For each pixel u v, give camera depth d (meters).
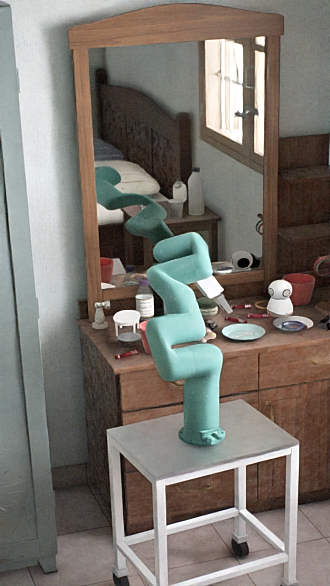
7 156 2.931
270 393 3.609
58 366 3.844
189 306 3.087
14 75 2.851
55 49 3.399
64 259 3.689
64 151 3.538
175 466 3.028
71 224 3.646
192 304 3.094
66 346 3.822
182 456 3.079
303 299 3.826
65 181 3.580
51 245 3.655
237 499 3.529
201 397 3.084
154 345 3.042
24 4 3.317
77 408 3.935
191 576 3.529
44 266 3.678
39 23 3.353
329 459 3.791
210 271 3.169
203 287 3.628
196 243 3.214
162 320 3.050
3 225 3.010
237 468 3.479
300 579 3.503
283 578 3.371
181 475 3.016
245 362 3.531
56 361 3.834
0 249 3.036
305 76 3.683
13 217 3.005
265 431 3.205
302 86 3.694
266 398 3.612
